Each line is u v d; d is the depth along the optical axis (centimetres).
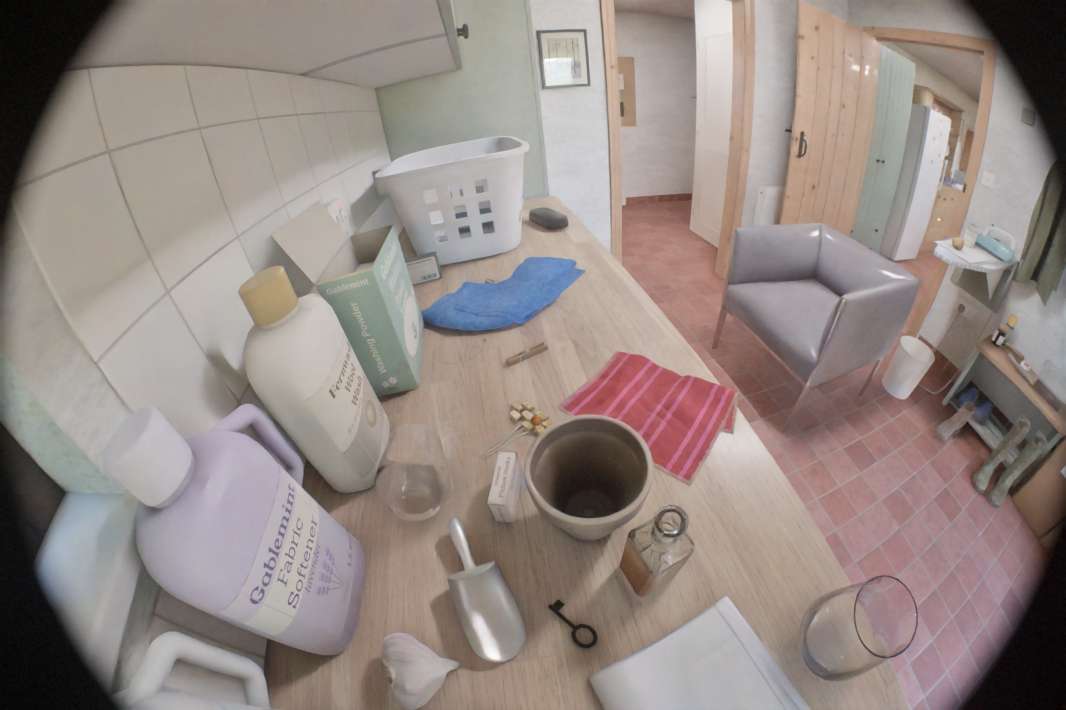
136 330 18.6
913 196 213.1
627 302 67.5
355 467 36.9
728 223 226.2
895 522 91.9
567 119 168.5
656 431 42.9
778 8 129.6
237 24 18.9
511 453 37.6
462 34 74.2
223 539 15.1
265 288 26.9
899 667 51.1
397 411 50.5
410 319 57.2
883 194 216.0
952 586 61.2
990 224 91.9
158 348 21.1
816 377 116.7
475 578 30.8
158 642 8.6
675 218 367.7
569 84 155.3
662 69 317.7
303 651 23.6
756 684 18.5
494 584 29.9
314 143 56.4
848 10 122.7
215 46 20.7
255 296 26.6
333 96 64.7
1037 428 71.1
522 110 114.5
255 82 34.7
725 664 20.8
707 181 282.3
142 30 9.9
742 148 188.2
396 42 48.8
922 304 154.5
